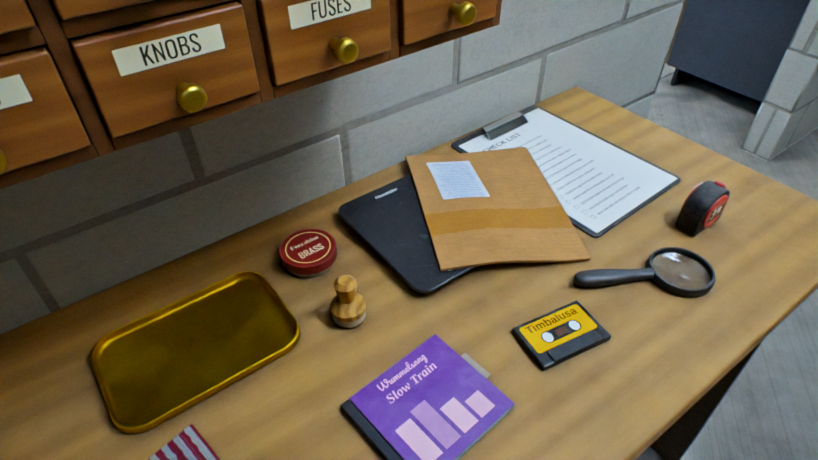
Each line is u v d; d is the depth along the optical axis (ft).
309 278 2.444
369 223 2.627
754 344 2.195
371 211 2.694
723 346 2.141
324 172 2.836
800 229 2.638
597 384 2.023
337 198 2.869
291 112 2.523
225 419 1.940
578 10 3.359
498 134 3.261
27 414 1.966
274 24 1.379
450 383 1.998
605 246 2.570
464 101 3.191
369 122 2.844
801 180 7.226
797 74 6.842
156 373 2.075
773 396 4.880
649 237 2.612
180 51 1.276
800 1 7.280
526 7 3.072
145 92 1.280
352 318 2.180
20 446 1.877
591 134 3.276
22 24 1.071
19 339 2.216
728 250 2.538
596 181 2.922
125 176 2.214
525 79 3.420
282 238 2.644
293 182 2.748
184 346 2.166
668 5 3.949
